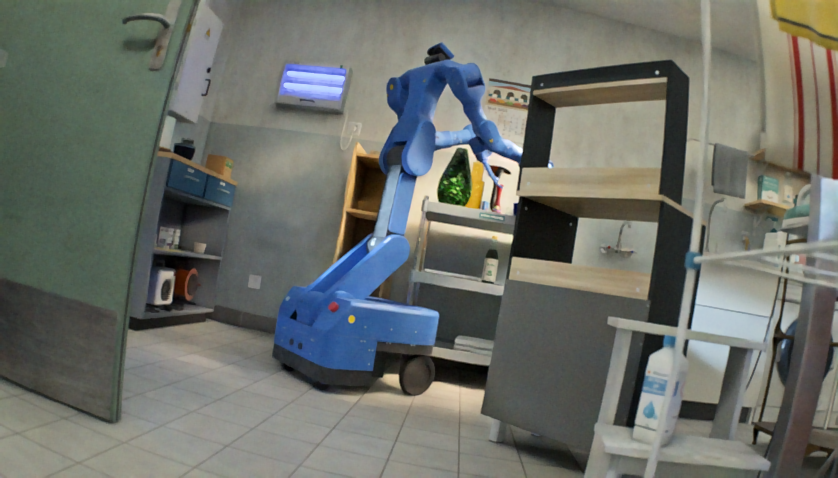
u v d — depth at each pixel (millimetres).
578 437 1591
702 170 859
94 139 1317
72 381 1297
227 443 1400
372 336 2299
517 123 3501
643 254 3410
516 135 3499
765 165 3241
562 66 3496
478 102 2530
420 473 1473
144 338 2492
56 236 1315
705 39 866
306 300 2401
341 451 1544
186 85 3012
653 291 1492
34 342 1310
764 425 2135
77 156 1319
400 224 2591
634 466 1077
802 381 1147
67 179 1319
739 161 3149
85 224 1309
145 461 1129
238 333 3287
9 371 1315
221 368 2270
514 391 1805
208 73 3243
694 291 1694
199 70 3120
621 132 3449
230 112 3668
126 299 1306
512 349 1840
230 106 3669
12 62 1354
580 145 3468
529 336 1796
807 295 1181
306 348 2307
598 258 3434
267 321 3581
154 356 2183
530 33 3521
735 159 3151
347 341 2227
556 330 1720
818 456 1993
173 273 3111
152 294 2957
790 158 783
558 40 3504
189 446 1304
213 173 3125
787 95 787
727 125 3386
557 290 1741
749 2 2681
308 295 2422
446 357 2903
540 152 1953
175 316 3041
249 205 3629
